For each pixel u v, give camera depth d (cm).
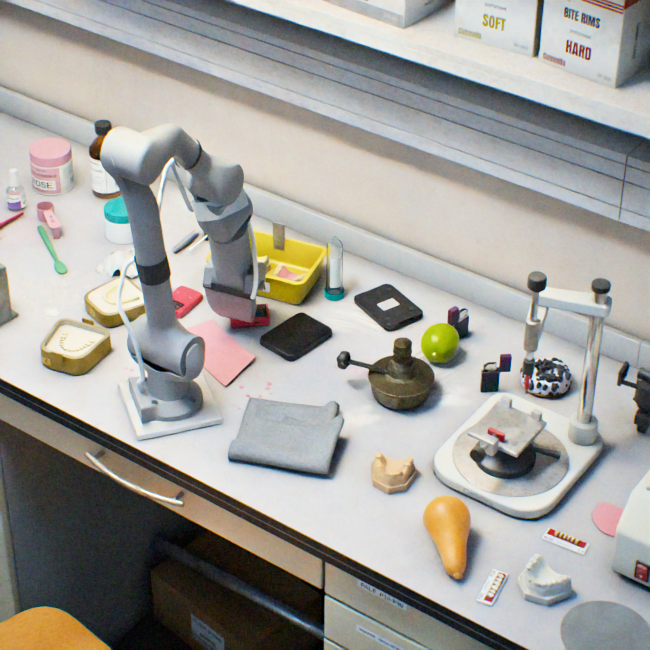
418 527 233.2
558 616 219.3
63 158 302.8
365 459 245.2
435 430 250.9
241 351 266.5
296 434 248.0
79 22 299.4
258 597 318.3
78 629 268.4
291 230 296.9
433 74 261.6
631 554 220.9
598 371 263.4
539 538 231.6
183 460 244.7
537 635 216.5
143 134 223.3
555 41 228.8
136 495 319.2
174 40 286.7
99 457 255.0
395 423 252.2
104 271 284.8
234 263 256.0
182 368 244.8
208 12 279.6
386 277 284.9
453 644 226.2
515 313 274.1
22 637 264.2
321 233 293.1
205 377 261.2
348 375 262.0
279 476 241.9
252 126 293.6
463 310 268.0
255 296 259.9
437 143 261.7
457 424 252.2
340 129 281.1
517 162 253.8
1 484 281.6
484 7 233.5
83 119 319.7
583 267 263.3
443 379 261.4
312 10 243.1
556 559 228.2
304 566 238.5
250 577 328.6
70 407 254.7
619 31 220.9
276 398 257.0
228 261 255.4
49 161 301.8
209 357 265.3
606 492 239.7
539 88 225.1
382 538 231.3
